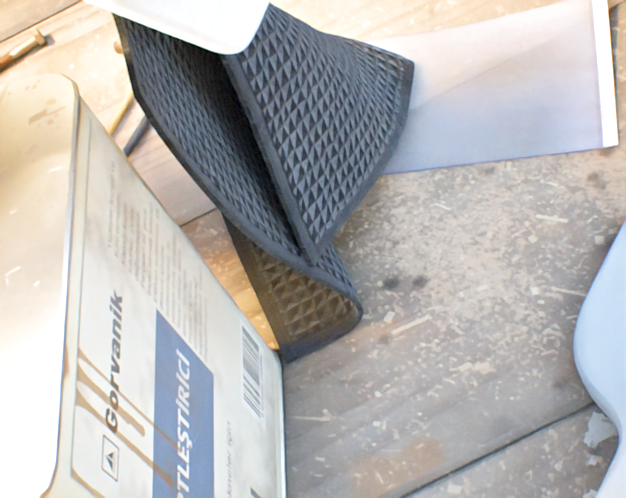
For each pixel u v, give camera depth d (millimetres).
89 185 412
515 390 549
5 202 401
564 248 577
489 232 592
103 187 423
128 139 687
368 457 554
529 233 586
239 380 524
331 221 554
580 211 584
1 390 366
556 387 544
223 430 492
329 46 576
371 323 586
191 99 500
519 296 571
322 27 686
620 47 622
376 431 559
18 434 356
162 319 452
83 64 725
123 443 398
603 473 520
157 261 459
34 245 389
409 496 541
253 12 358
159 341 445
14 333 374
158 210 470
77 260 393
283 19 531
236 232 630
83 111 420
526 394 547
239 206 507
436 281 587
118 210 432
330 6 692
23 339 372
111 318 408
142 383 423
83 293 391
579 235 578
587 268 568
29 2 764
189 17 340
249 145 557
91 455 374
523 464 531
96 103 707
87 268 398
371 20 679
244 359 536
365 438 559
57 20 750
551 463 528
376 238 609
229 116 549
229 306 530
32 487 346
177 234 485
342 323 586
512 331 564
